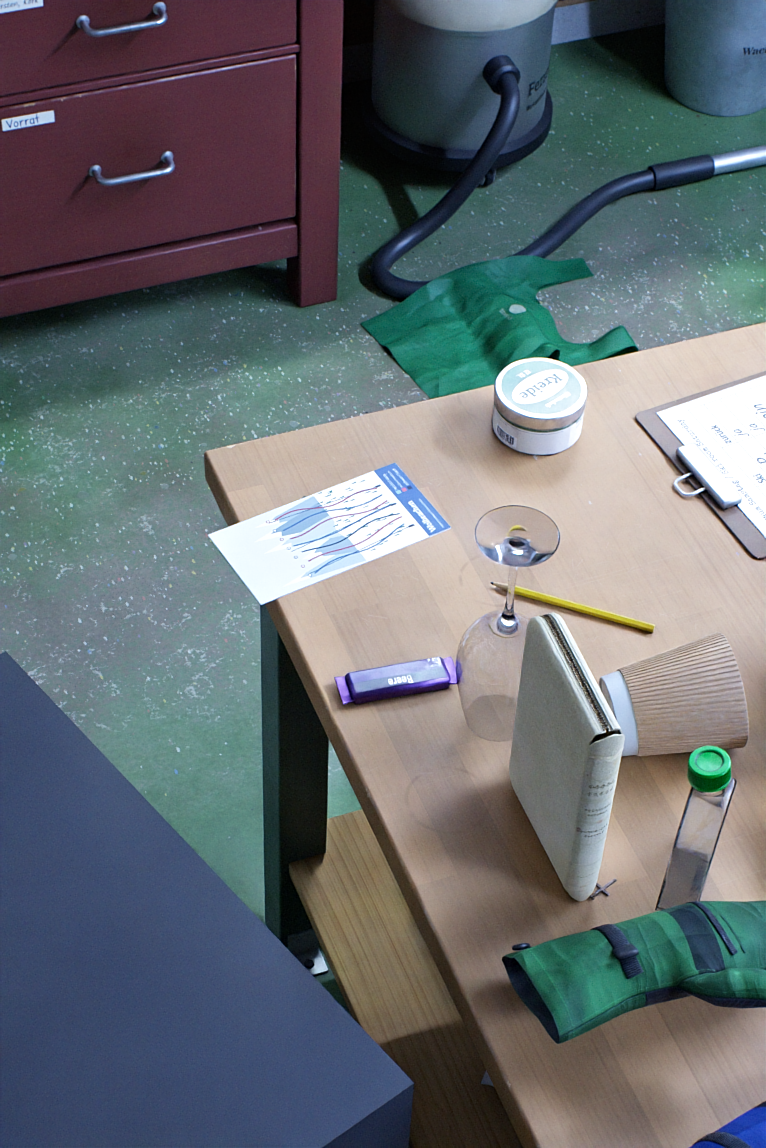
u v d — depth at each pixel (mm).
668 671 1839
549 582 2021
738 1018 1721
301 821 2459
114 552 3092
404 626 1979
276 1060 1627
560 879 1787
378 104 3628
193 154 3160
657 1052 1698
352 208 3624
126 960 1679
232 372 3349
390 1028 2373
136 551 3095
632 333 3442
